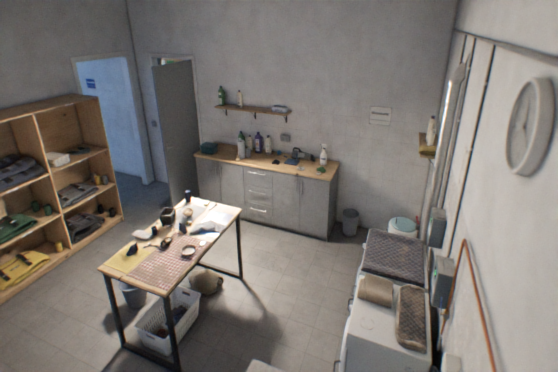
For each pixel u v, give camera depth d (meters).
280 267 4.196
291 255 4.407
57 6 4.294
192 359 3.073
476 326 1.482
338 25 4.145
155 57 5.444
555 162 0.951
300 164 4.677
